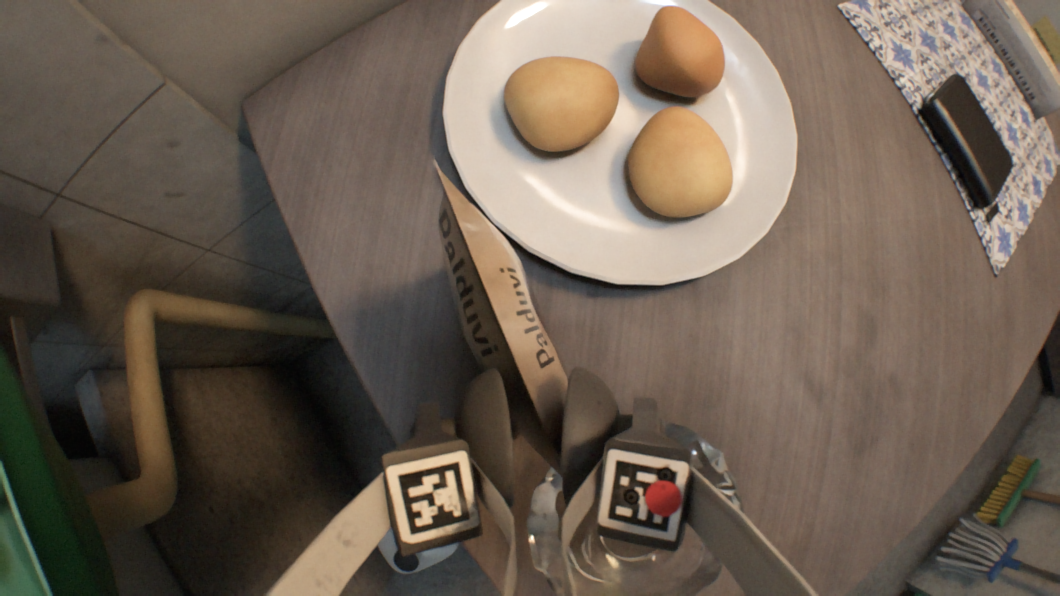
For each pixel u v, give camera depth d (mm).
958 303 260
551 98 225
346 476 906
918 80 280
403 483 90
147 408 265
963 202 270
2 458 61
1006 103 286
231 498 528
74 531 85
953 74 265
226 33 210
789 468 244
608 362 251
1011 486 805
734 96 265
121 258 296
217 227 369
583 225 251
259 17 217
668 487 90
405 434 244
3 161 131
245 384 735
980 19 287
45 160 162
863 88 278
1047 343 915
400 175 261
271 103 266
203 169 292
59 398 369
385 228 257
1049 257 269
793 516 241
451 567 926
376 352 249
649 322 254
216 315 434
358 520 77
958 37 293
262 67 256
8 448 67
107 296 318
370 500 83
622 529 94
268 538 549
